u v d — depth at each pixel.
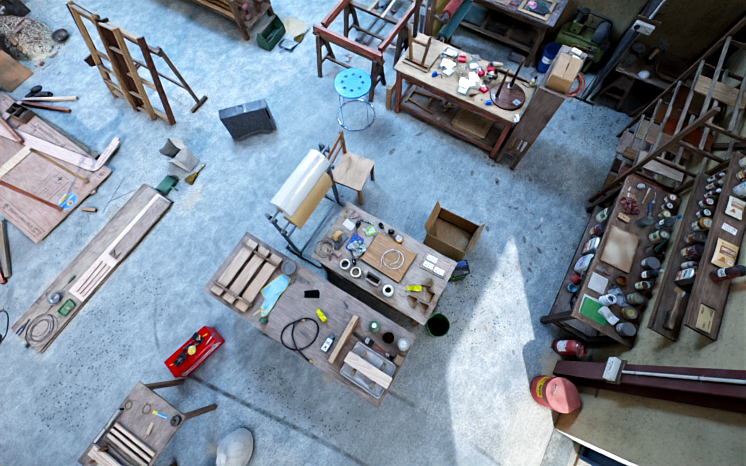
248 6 5.433
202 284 4.166
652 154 3.399
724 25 4.145
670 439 2.279
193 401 3.728
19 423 3.682
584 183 4.544
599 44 4.769
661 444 2.322
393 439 3.574
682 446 2.177
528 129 3.877
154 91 5.186
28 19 5.462
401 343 3.038
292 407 3.692
